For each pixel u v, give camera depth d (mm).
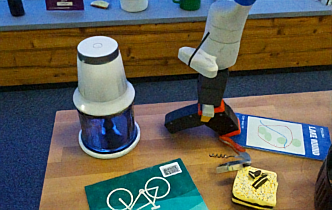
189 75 2177
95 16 1842
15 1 1777
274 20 1953
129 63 2014
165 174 700
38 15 1842
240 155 695
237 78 2217
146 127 812
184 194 664
